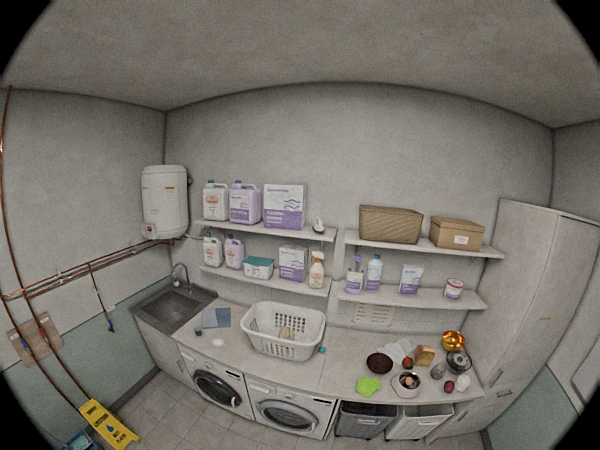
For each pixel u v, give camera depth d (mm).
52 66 282
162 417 1026
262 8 469
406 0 353
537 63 302
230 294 1698
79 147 795
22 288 382
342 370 1045
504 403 657
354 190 1245
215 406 1322
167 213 1300
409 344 1204
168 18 412
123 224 1278
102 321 1019
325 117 1190
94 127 870
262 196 1418
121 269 1262
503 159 910
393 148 1125
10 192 334
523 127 794
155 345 1350
